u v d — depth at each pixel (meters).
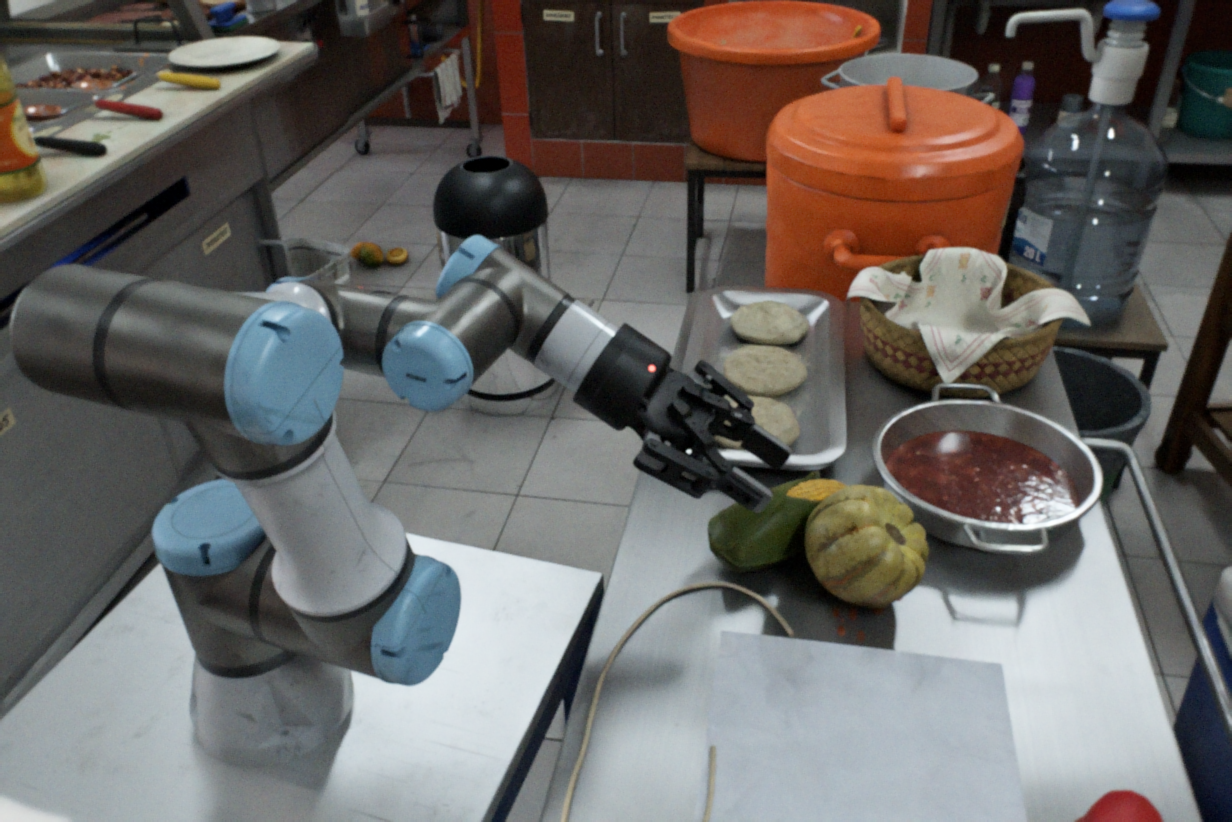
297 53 2.092
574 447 2.486
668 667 0.766
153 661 0.892
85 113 1.777
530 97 3.849
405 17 3.293
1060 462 0.940
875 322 1.063
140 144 1.632
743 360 1.096
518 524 2.249
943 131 1.276
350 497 0.620
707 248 3.417
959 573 0.842
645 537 0.891
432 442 2.521
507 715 0.832
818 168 1.279
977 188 1.258
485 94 4.511
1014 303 1.104
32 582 1.736
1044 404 1.046
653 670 0.764
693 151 2.985
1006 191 1.310
